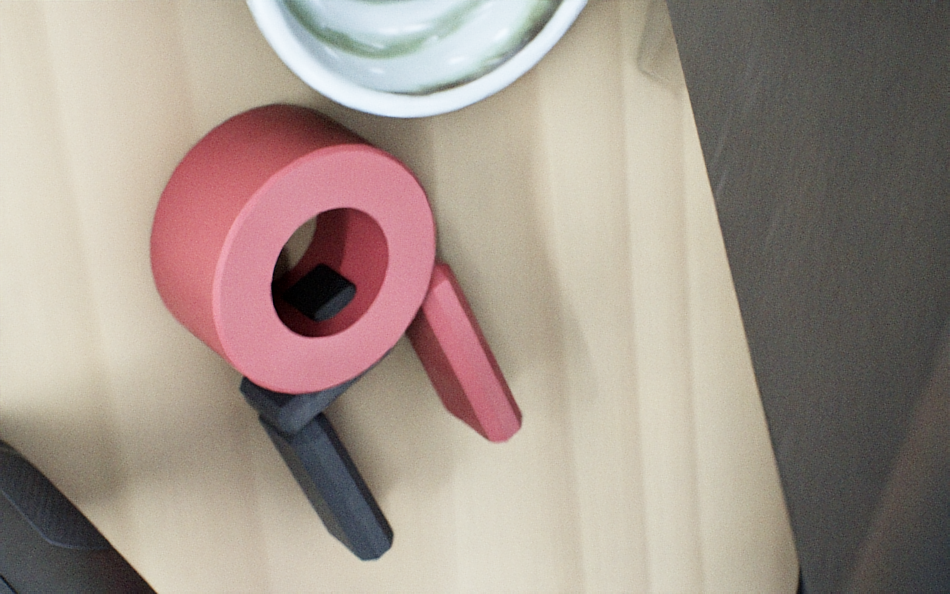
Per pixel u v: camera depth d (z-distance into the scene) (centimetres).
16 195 39.2
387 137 44.2
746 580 58.4
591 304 50.1
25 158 39.0
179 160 41.2
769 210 6.3
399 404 47.5
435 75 42.0
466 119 45.4
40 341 40.8
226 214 39.5
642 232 50.2
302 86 42.3
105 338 41.8
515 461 50.6
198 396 43.8
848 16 5.8
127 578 35.6
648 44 47.5
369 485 47.9
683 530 55.8
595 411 51.7
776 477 57.4
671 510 55.1
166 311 42.4
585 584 54.1
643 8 47.4
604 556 54.1
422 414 48.1
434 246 42.5
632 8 47.2
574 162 47.9
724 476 55.9
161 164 41.0
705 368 53.7
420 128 44.7
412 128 44.6
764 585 59.0
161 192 41.2
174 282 40.9
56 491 38.2
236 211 39.3
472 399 45.5
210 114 41.2
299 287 43.0
